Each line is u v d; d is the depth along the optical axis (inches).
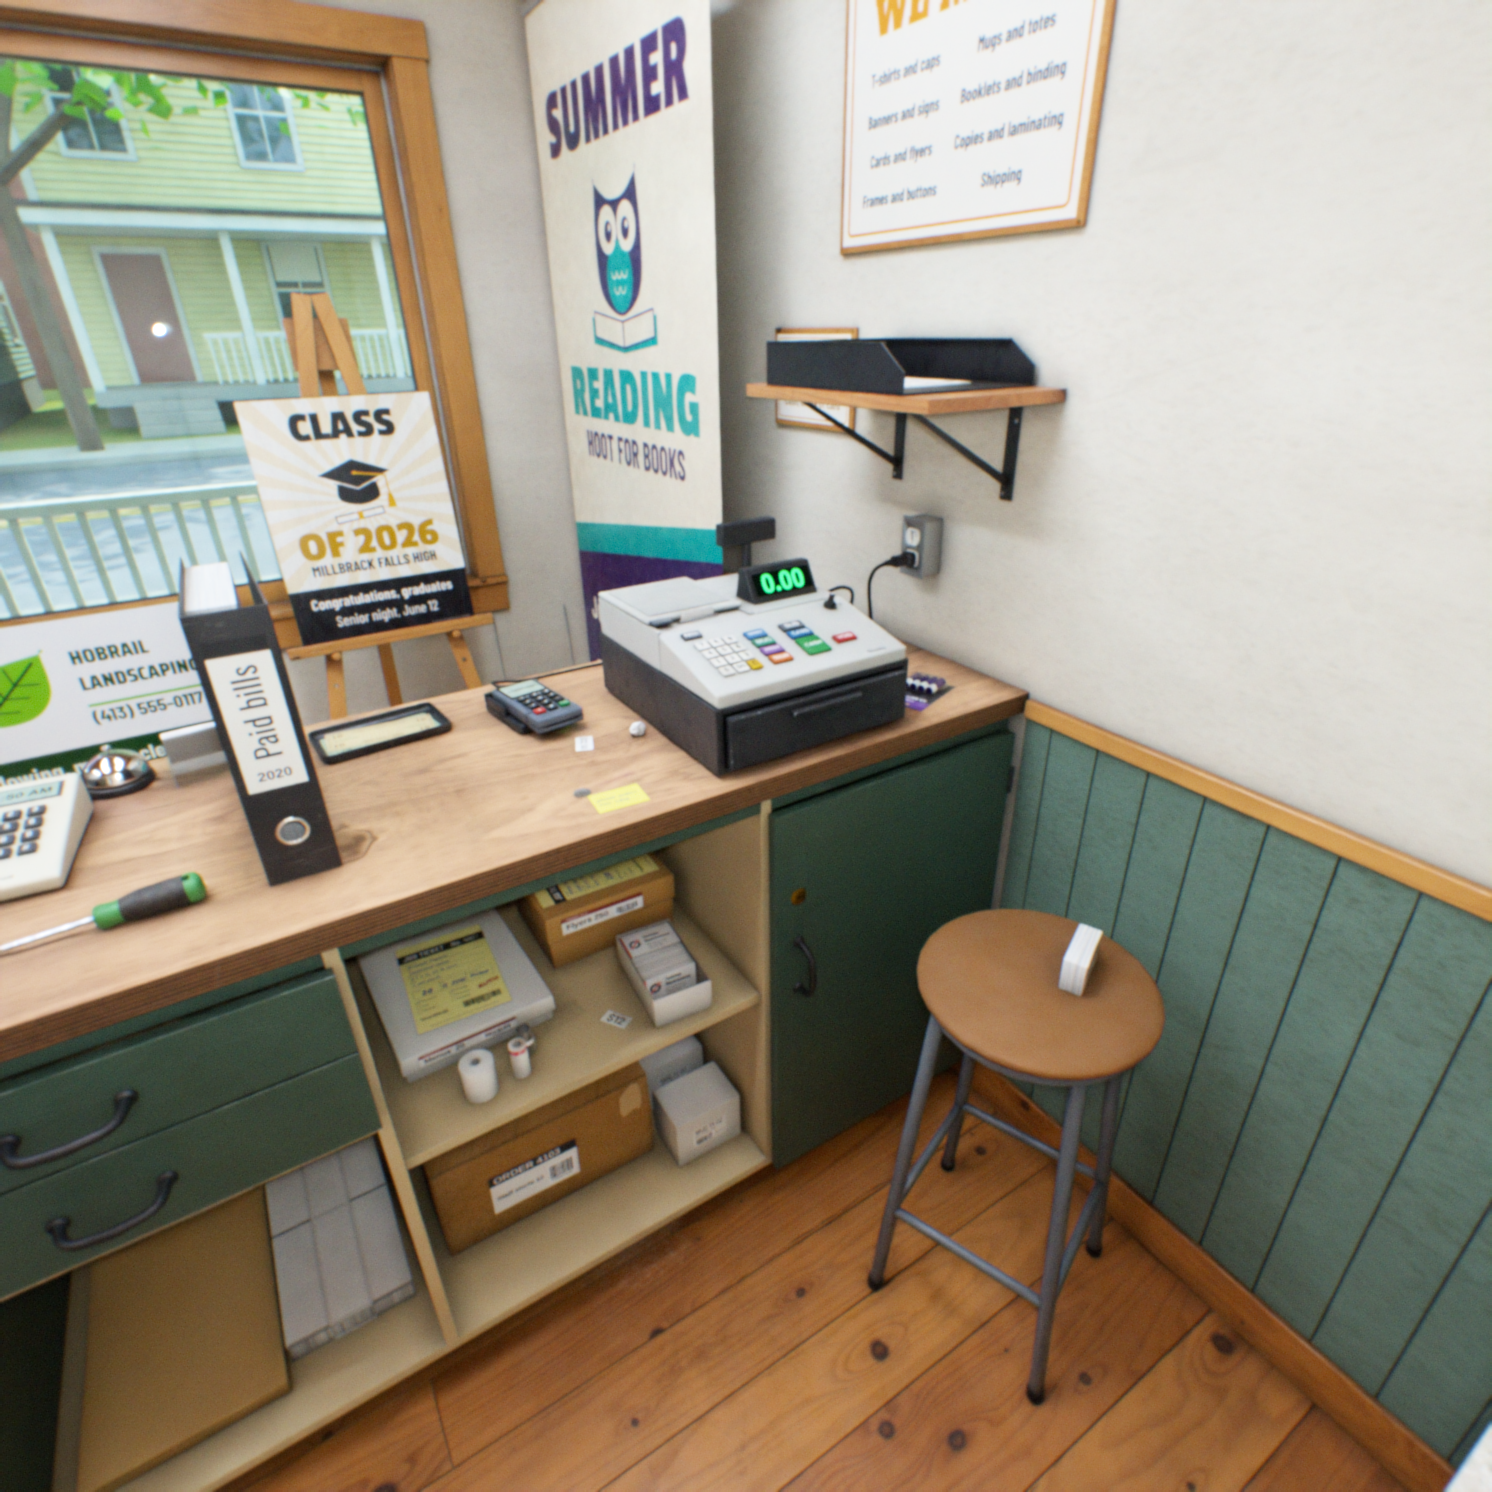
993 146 47.02
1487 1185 39.30
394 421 87.30
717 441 66.18
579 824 41.74
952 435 55.44
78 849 40.54
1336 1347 48.35
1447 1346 42.87
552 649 118.32
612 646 53.68
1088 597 49.82
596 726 51.93
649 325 70.69
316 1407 47.28
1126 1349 53.04
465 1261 54.52
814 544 71.41
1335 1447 48.27
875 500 63.46
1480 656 34.63
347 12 80.99
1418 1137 41.40
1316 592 39.25
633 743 49.73
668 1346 53.68
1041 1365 49.26
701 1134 60.25
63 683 84.80
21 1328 46.01
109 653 85.97
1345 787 40.40
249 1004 34.88
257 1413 47.07
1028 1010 43.88
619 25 63.26
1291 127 35.41
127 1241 35.81
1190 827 47.64
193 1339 49.63
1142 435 44.42
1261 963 46.10
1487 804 35.74
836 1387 51.45
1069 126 43.07
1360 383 35.69
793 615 51.02
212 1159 36.51
